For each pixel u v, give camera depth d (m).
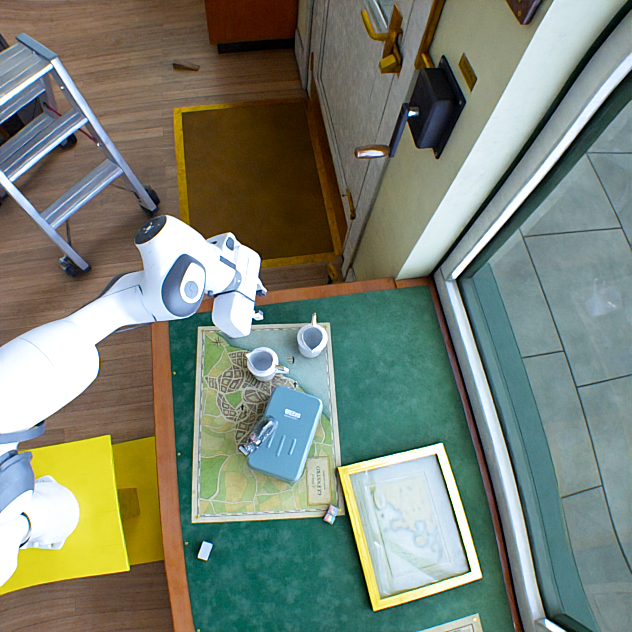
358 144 1.549
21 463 0.521
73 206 1.714
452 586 0.994
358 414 1.152
